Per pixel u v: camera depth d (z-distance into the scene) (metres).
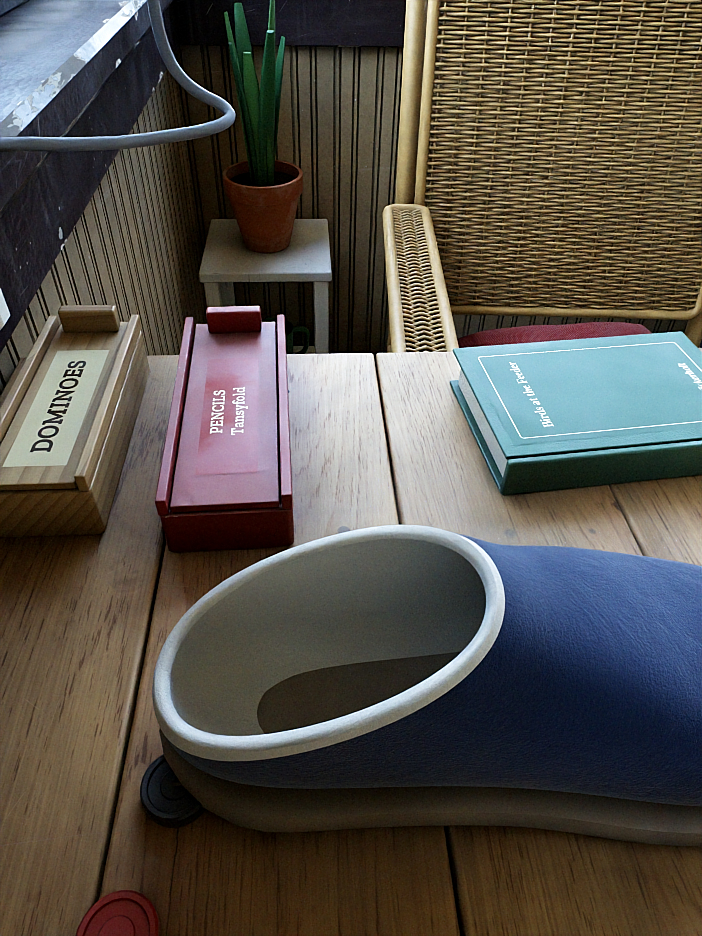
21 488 0.374
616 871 0.276
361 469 0.450
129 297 0.893
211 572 0.384
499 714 0.233
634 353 0.505
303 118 1.330
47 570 0.383
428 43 0.968
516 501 0.431
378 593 0.305
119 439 0.438
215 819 0.287
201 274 1.242
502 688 0.230
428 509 0.424
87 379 0.444
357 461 0.456
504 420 0.443
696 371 0.489
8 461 0.384
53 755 0.306
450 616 0.324
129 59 0.849
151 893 0.267
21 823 0.285
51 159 0.580
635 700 0.242
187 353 0.469
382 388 0.519
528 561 0.267
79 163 0.652
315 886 0.269
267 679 0.305
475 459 0.460
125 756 0.314
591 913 0.264
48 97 0.472
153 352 1.025
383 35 1.224
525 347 0.509
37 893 0.266
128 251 0.894
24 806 0.290
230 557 0.393
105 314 0.477
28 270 0.527
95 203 0.759
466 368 0.487
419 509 0.424
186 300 1.309
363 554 0.283
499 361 0.494
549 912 0.264
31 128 0.438
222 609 0.289
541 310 1.173
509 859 0.278
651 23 0.957
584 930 0.260
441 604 0.319
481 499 0.431
